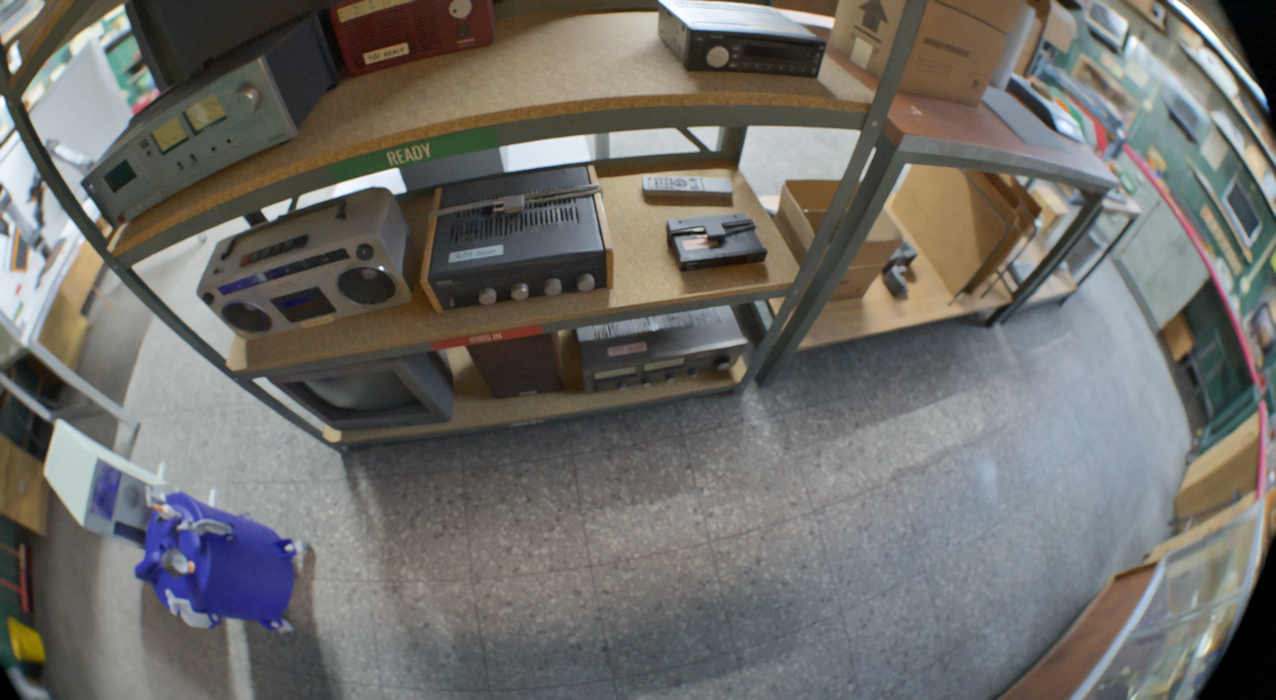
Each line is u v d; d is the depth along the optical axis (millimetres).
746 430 1135
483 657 807
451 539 973
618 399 1085
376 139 383
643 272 766
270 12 473
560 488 1055
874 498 1003
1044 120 678
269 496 991
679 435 1132
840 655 773
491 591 904
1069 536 803
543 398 1087
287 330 705
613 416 1165
